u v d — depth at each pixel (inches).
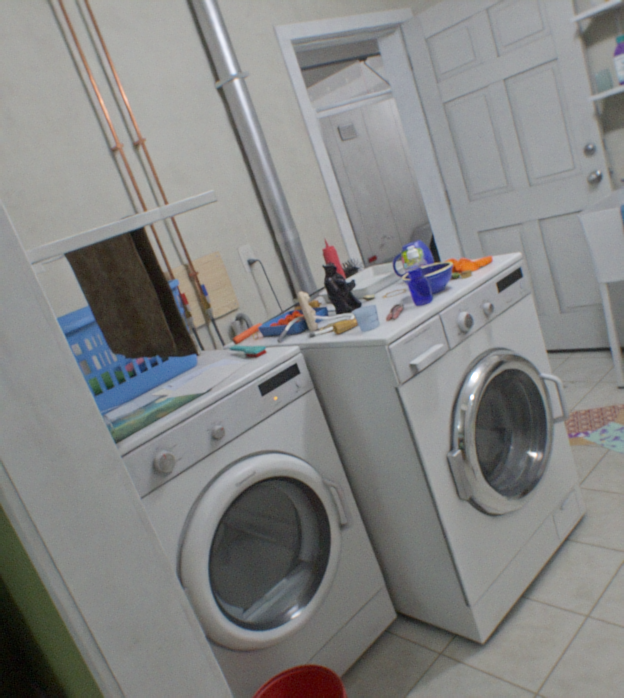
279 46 116.19
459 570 68.67
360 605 75.85
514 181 135.46
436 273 69.19
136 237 51.30
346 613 74.35
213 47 103.96
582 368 133.47
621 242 106.98
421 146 149.48
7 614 74.23
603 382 124.11
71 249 43.77
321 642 71.77
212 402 63.03
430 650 74.08
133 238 51.50
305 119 119.38
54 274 89.66
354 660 75.21
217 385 65.76
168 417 60.61
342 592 73.99
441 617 74.74
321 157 121.81
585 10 116.84
